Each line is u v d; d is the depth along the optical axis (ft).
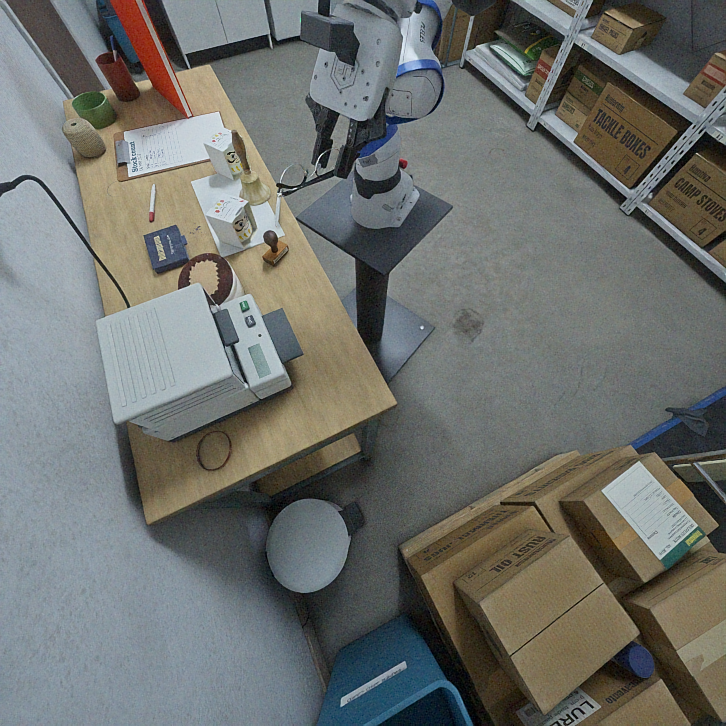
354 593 3.991
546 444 4.704
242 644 2.284
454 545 3.193
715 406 4.350
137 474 1.882
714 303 5.662
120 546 1.605
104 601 1.388
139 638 1.478
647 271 5.948
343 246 2.988
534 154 7.276
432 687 2.193
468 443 4.715
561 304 5.670
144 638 1.504
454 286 5.835
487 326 5.499
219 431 1.962
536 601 2.204
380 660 2.972
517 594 2.220
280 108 8.021
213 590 2.228
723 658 2.416
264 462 1.905
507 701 2.498
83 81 4.749
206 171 2.928
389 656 2.963
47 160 2.615
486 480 4.510
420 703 3.568
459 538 3.341
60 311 1.947
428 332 5.412
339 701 2.615
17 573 1.114
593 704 2.177
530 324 5.511
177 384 1.546
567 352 5.296
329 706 2.614
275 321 2.079
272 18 8.658
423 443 4.718
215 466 1.898
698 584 2.603
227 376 1.571
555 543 2.382
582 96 6.673
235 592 2.508
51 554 1.256
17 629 1.044
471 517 3.899
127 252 2.553
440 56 8.739
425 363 5.230
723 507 3.854
